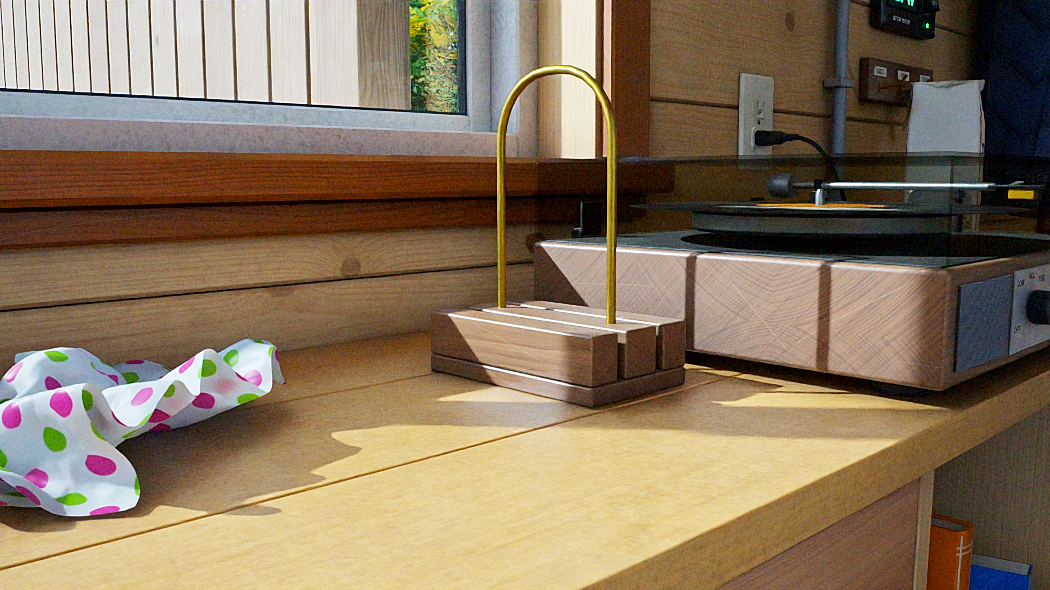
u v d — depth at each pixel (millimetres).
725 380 594
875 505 472
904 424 485
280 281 700
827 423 488
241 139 755
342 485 392
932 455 484
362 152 839
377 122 895
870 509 468
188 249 646
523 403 536
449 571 306
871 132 1351
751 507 364
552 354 541
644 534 337
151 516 355
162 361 640
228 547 325
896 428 477
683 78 1024
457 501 373
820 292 553
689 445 450
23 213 555
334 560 314
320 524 348
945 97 1181
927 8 1386
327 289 729
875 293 528
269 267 691
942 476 1034
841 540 448
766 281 580
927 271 505
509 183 800
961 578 663
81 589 290
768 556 372
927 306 506
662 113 1003
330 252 727
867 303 532
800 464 419
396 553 321
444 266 810
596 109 928
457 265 820
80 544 327
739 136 1105
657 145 1002
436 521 351
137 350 627
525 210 851
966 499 1016
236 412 516
